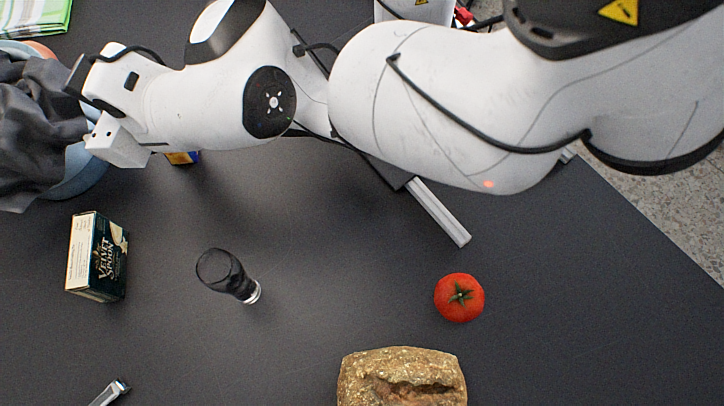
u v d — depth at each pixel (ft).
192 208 2.458
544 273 2.277
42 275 2.344
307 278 2.300
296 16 2.928
